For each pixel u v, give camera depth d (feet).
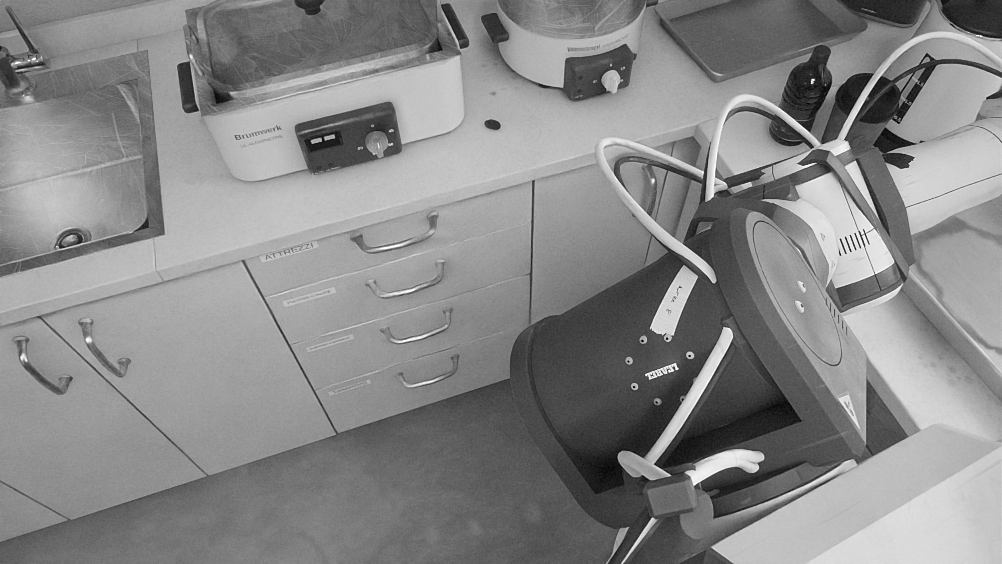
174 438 4.714
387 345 4.681
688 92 3.957
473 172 3.651
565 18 3.550
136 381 4.089
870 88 1.886
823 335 1.085
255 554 5.363
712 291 1.032
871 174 1.826
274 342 4.236
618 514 1.212
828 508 0.944
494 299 4.671
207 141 3.827
